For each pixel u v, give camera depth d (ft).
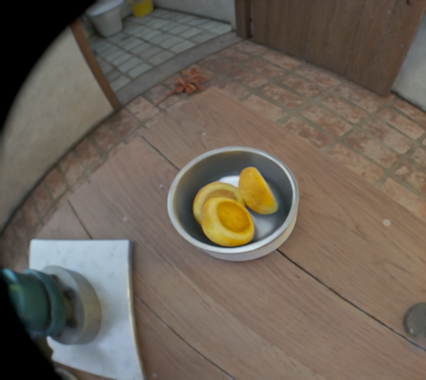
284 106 4.904
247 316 1.187
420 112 5.173
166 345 1.072
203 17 6.502
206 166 1.279
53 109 3.160
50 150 3.691
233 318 1.176
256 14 4.852
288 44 5.311
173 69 5.240
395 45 3.917
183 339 1.114
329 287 1.281
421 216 4.218
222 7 5.707
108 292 1.090
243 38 5.858
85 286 1.012
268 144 1.569
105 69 5.284
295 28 4.760
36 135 3.138
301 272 1.297
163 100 4.807
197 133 1.568
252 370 1.074
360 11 3.616
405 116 5.084
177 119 1.605
